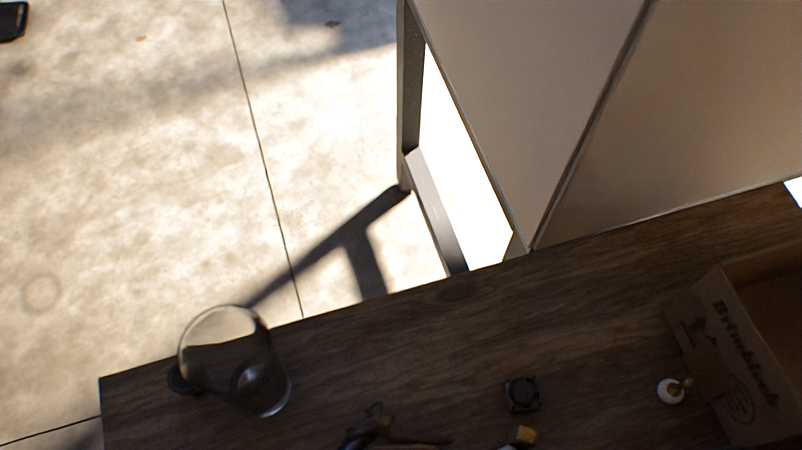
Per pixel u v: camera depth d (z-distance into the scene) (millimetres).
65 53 1945
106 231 1670
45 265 1625
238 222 1685
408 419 583
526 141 689
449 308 632
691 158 677
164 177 1746
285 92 1882
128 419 581
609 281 646
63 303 1579
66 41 1967
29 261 1630
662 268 653
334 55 1948
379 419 522
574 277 648
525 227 772
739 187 820
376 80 1905
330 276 1616
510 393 585
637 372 604
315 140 1805
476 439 575
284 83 1898
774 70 555
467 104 858
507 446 558
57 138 1802
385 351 612
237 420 581
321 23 2008
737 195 693
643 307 634
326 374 601
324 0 2053
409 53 1218
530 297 638
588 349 614
